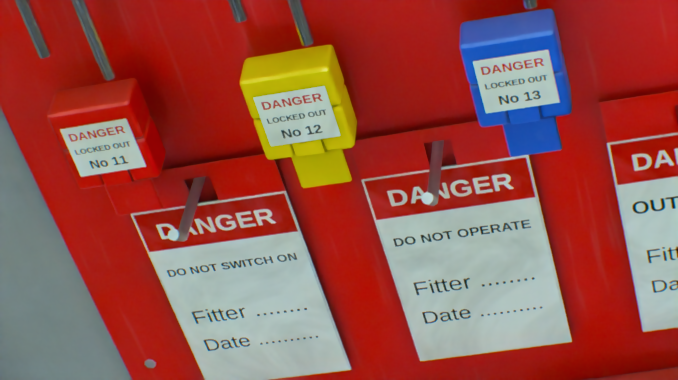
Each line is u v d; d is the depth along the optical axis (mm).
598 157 712
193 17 681
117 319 802
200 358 805
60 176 744
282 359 800
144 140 674
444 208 729
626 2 659
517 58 631
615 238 741
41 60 702
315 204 743
